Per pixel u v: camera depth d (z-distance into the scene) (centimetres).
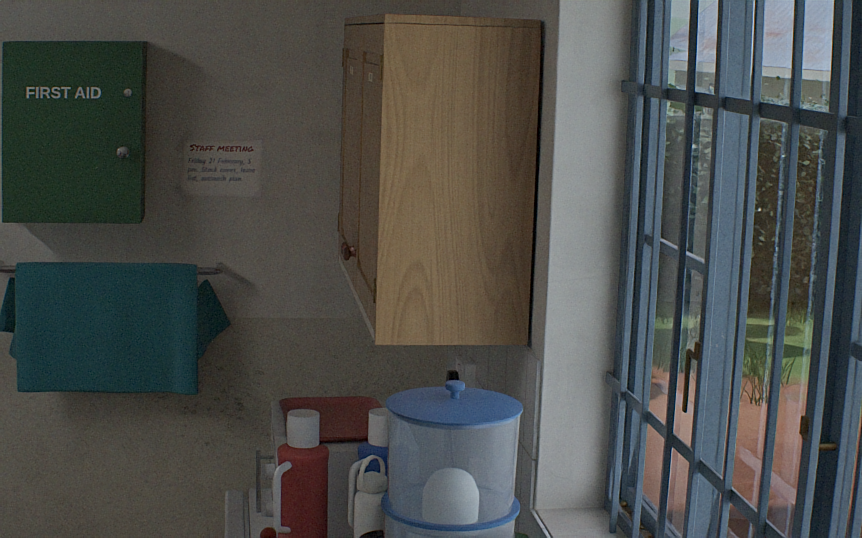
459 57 257.5
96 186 334.5
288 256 360.0
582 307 259.0
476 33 257.2
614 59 251.7
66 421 358.5
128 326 346.0
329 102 354.7
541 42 262.6
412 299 264.1
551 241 255.9
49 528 362.8
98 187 334.6
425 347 369.7
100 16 341.9
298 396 366.8
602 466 265.2
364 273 295.4
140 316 346.3
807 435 168.6
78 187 333.8
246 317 361.1
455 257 264.0
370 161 278.9
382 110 257.1
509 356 286.9
